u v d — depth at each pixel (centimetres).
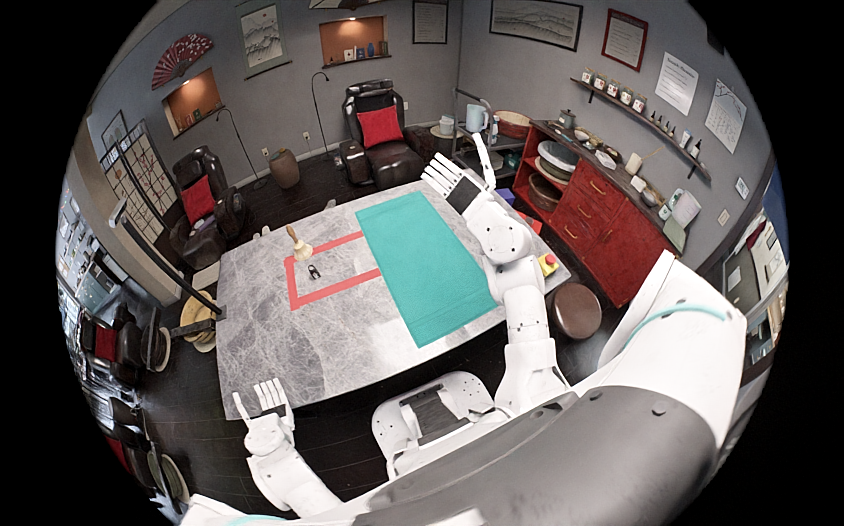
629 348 8.0
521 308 36.3
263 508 50.3
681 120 59.8
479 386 84.5
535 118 193.0
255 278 75.2
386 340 64.0
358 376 57.2
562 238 172.9
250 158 221.8
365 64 205.5
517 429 7.8
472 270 78.4
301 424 97.5
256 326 63.7
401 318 68.3
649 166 104.7
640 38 48.3
